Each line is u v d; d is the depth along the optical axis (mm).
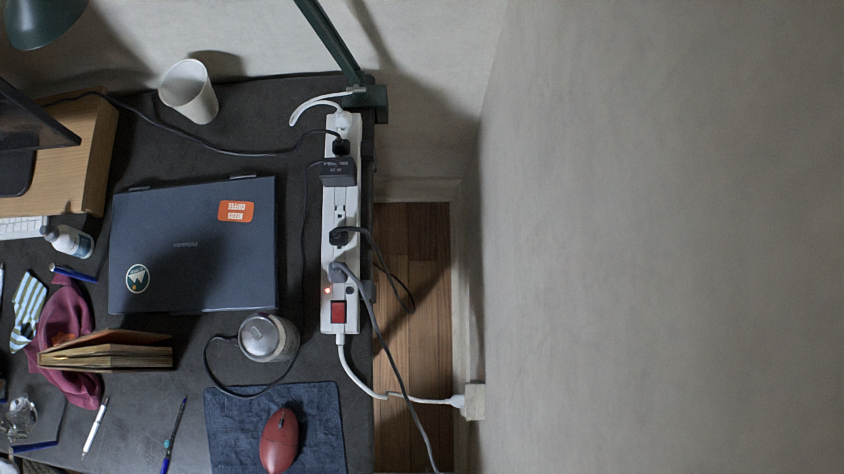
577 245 437
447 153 1322
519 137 680
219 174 853
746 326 187
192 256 806
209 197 824
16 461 1312
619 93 324
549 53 499
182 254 806
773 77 159
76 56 747
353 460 772
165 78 776
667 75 251
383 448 1480
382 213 1605
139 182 850
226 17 717
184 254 806
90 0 609
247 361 798
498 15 746
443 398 1509
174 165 856
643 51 279
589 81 384
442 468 1471
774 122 163
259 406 783
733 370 195
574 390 439
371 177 856
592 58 372
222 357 798
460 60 882
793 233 156
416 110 1079
